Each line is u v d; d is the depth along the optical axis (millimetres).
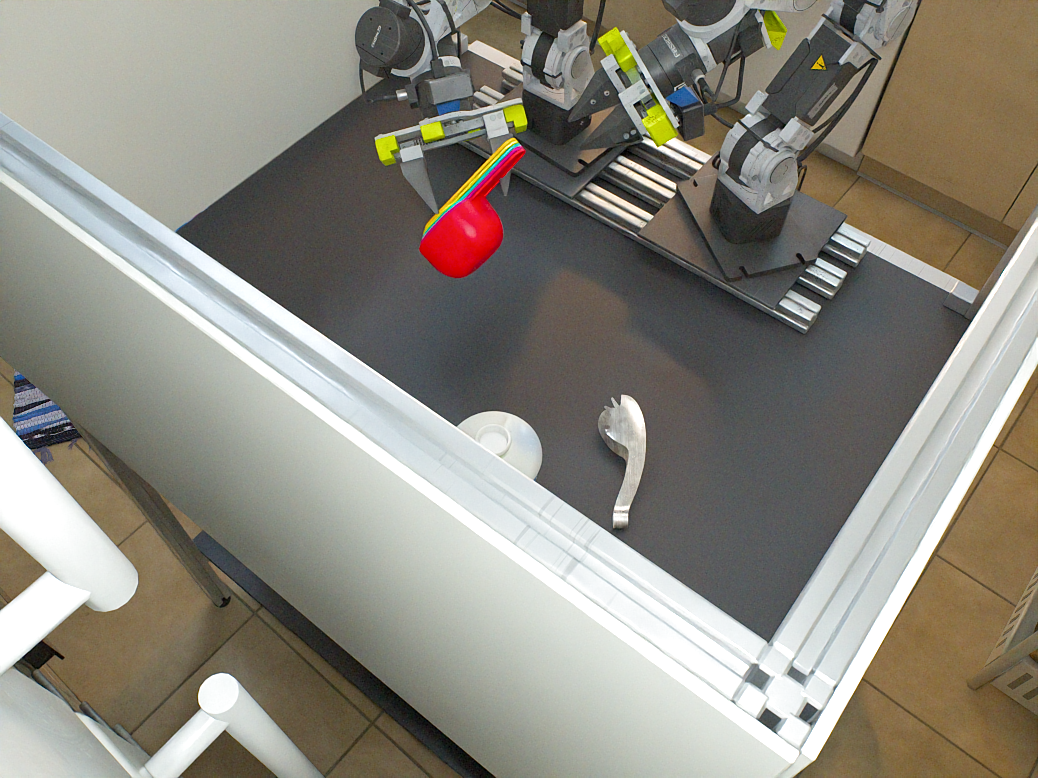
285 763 591
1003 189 2205
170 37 1072
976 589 1856
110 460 1314
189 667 1757
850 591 386
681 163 1283
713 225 1192
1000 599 1844
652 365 1121
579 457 1047
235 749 1672
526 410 1083
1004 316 470
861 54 1013
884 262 1218
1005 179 2185
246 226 1247
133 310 517
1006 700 1731
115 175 1113
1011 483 1994
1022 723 1707
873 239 1246
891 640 1796
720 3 815
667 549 984
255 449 558
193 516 967
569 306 1172
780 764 349
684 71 871
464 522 396
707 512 1009
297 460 509
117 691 1729
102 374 730
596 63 2805
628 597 377
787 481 1031
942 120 2193
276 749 563
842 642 367
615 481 1030
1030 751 1678
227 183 1275
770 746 344
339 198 1278
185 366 528
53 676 1580
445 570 467
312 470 503
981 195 2255
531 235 1241
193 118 1165
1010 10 1923
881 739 1690
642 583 381
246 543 853
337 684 1741
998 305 466
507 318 1160
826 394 1098
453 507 400
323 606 813
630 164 1277
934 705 1725
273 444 520
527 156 1276
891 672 1760
